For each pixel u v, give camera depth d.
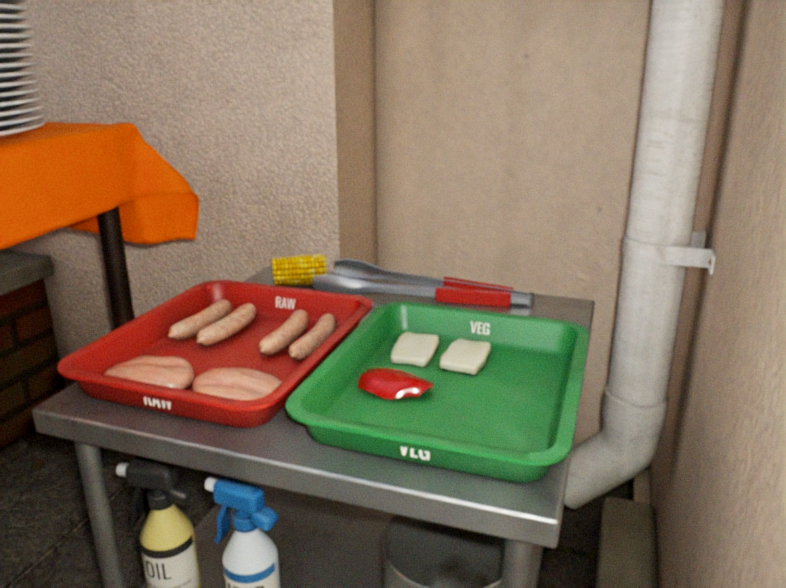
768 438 0.482
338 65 1.118
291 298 0.949
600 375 1.337
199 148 1.237
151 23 1.186
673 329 0.918
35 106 0.787
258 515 0.760
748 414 0.554
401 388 0.727
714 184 0.907
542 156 1.235
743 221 0.672
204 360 0.824
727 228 0.764
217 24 1.145
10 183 0.752
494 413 0.704
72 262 1.433
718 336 0.743
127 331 0.822
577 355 0.749
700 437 0.783
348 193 1.222
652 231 0.869
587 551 1.133
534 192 1.261
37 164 0.783
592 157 1.207
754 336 0.566
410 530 0.821
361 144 1.256
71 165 0.833
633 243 0.891
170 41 1.185
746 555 0.502
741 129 0.740
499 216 1.299
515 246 1.308
